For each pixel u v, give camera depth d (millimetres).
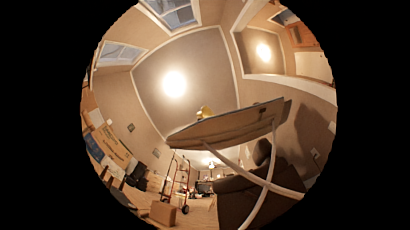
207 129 471
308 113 222
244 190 253
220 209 167
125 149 905
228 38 1250
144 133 2130
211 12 622
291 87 392
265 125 485
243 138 533
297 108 360
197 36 1408
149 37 789
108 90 700
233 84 2122
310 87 160
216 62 1823
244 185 296
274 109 419
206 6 420
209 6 425
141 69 1686
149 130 2457
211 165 4048
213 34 1384
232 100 2363
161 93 2185
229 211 137
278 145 681
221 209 166
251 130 497
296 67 1036
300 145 282
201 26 1153
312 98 163
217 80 2071
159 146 2723
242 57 1210
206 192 3080
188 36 1386
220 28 1240
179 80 2033
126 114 1460
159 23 532
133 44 622
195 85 2127
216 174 4540
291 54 970
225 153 3850
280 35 861
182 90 2181
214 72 1961
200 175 4923
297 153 295
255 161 787
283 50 1232
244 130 491
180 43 1482
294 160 305
